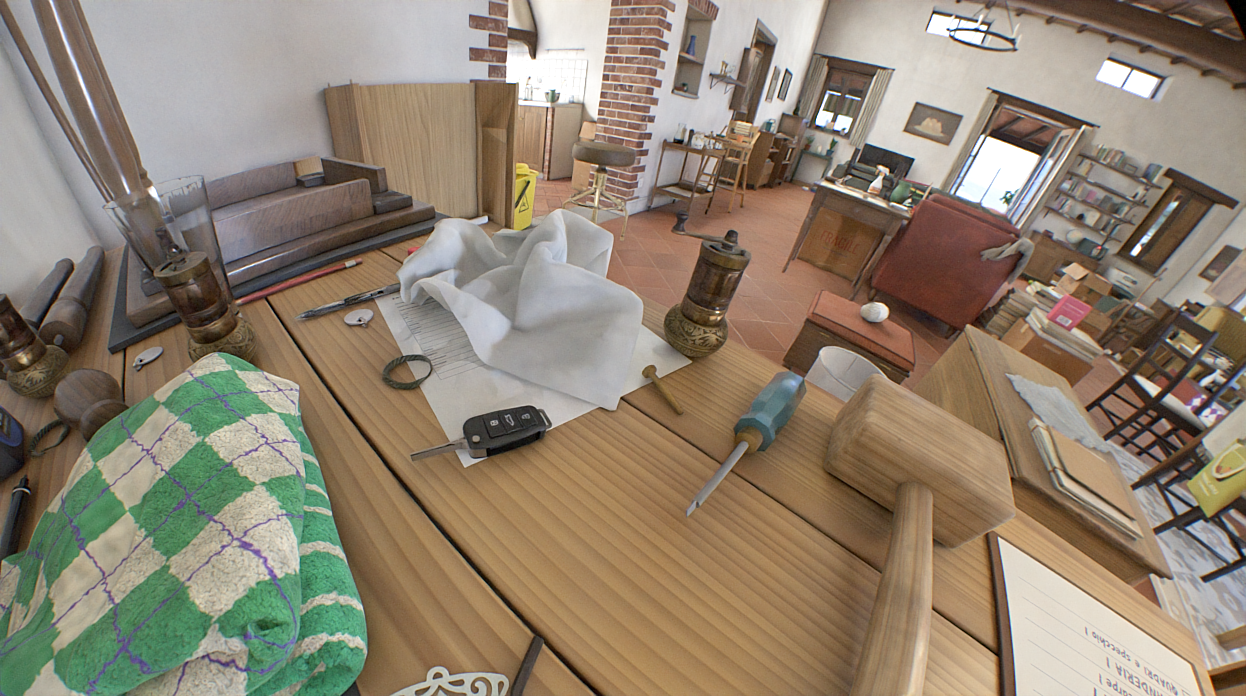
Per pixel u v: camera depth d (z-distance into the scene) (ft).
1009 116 13.699
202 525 0.400
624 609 0.547
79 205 2.585
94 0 1.816
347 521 0.645
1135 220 8.158
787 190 18.359
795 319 6.481
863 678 0.384
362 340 1.064
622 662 0.486
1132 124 6.847
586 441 0.811
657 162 10.361
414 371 0.965
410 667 0.474
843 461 0.696
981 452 0.549
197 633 0.285
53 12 0.524
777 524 0.654
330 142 4.231
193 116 2.989
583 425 0.846
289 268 1.394
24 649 0.235
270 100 3.449
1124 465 3.525
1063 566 0.499
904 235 6.297
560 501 0.698
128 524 0.389
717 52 9.360
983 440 0.570
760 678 0.454
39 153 1.918
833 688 0.427
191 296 0.749
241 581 0.331
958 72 11.755
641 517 0.673
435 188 5.720
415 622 0.524
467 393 0.910
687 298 0.968
